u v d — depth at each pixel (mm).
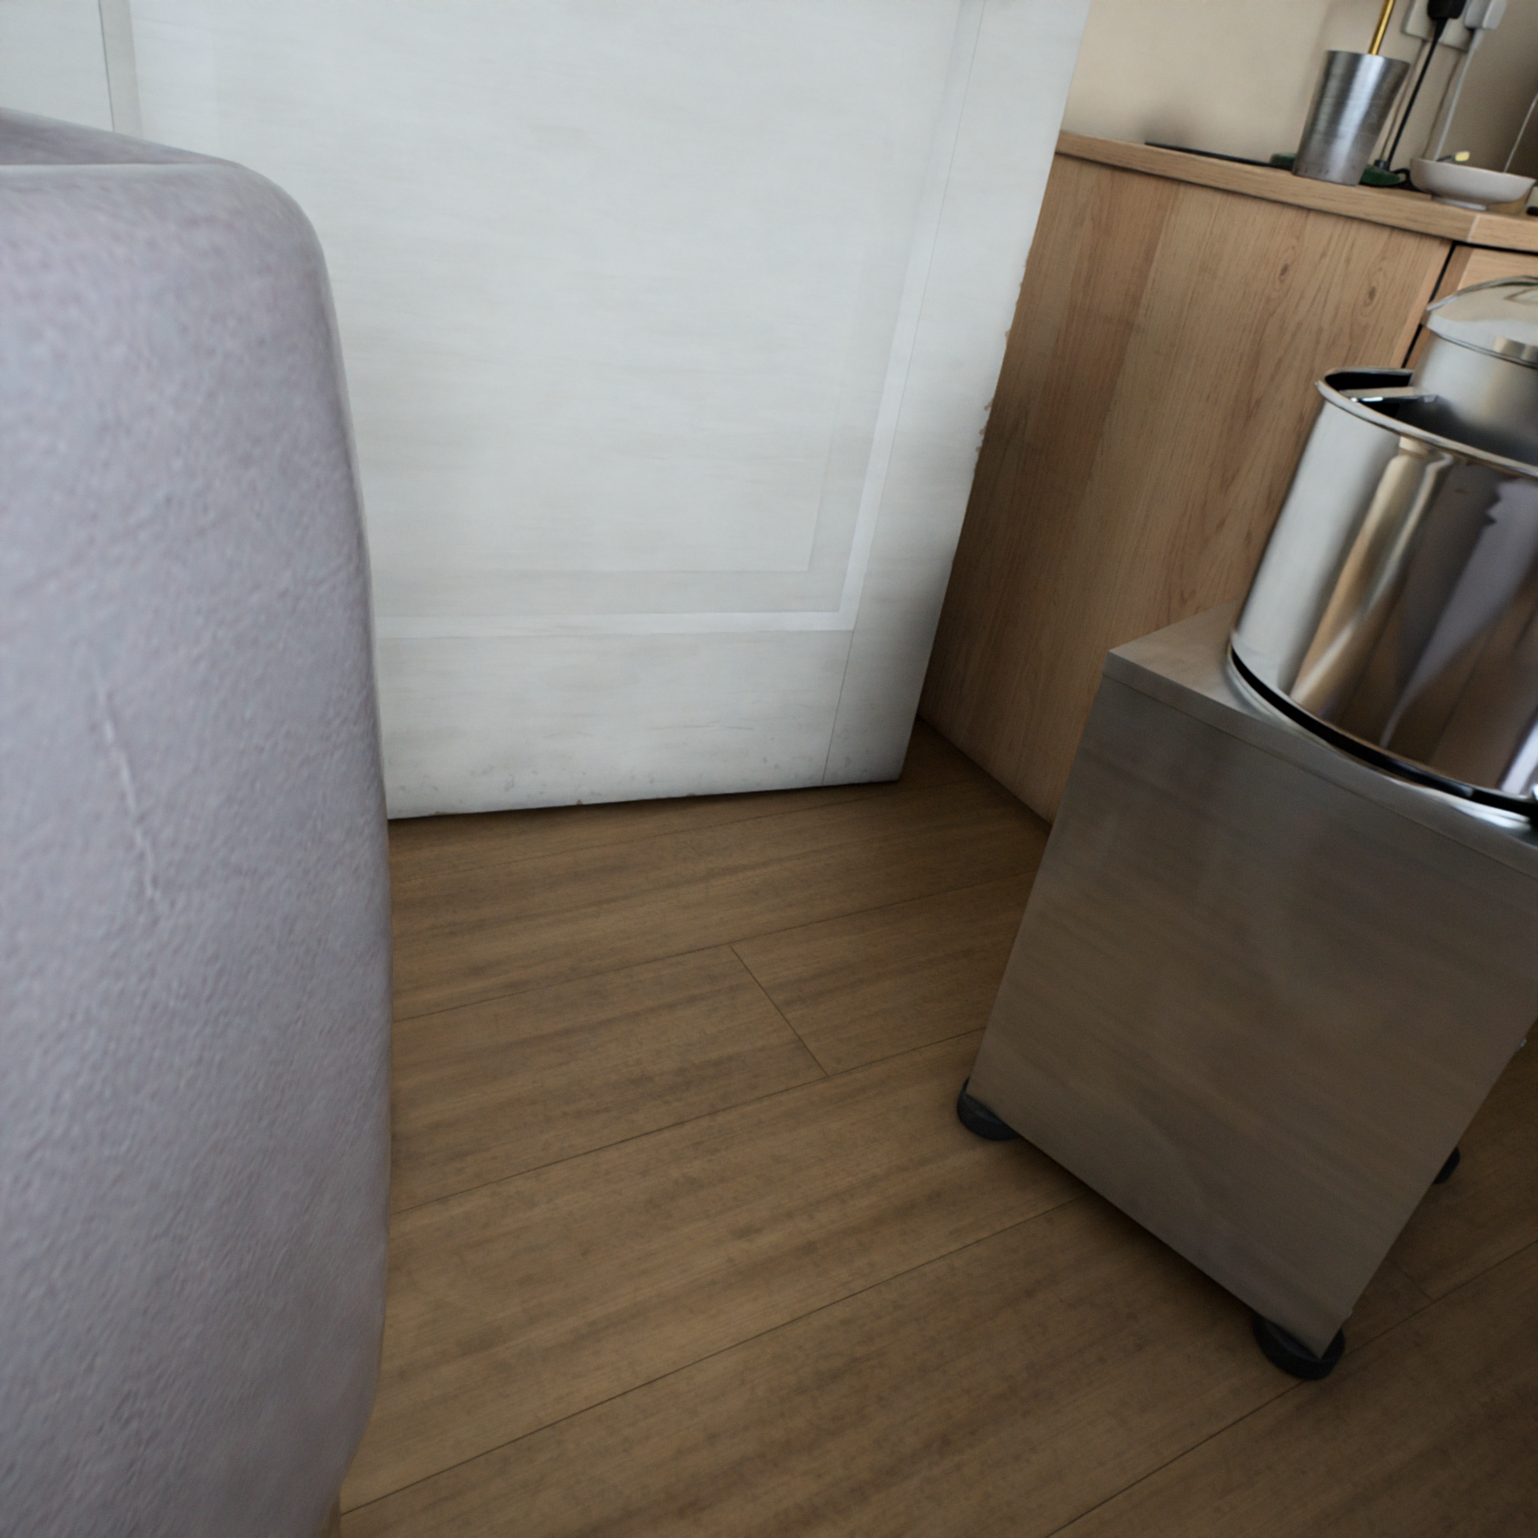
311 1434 368
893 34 1049
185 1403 270
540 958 1133
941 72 1086
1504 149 1749
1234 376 1181
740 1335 833
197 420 204
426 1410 755
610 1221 896
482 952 1128
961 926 1283
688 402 1155
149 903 213
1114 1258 940
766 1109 1015
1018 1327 873
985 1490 768
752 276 1114
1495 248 1411
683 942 1187
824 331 1168
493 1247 861
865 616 1361
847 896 1297
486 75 952
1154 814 832
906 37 1054
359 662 281
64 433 172
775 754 1418
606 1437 758
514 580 1189
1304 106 1523
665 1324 831
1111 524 1343
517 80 962
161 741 208
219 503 214
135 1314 237
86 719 187
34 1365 207
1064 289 1355
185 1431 274
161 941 219
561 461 1139
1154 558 1297
